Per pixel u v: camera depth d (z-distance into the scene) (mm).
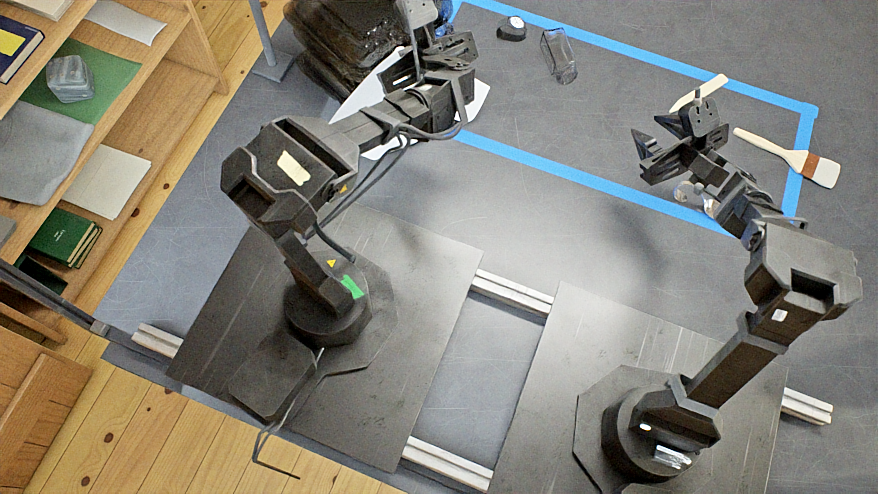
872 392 1054
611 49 1307
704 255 1138
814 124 1254
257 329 1021
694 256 1137
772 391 1012
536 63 1287
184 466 1764
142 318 1058
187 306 1069
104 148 2014
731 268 1130
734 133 1234
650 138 1026
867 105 1277
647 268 1124
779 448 1014
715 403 779
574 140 1220
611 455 944
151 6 1868
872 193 1199
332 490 1753
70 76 1656
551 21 1330
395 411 979
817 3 1376
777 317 641
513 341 1065
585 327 1041
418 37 888
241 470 1765
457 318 1077
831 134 1247
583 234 1145
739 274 1126
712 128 935
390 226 1098
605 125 1236
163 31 1835
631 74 1285
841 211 1182
